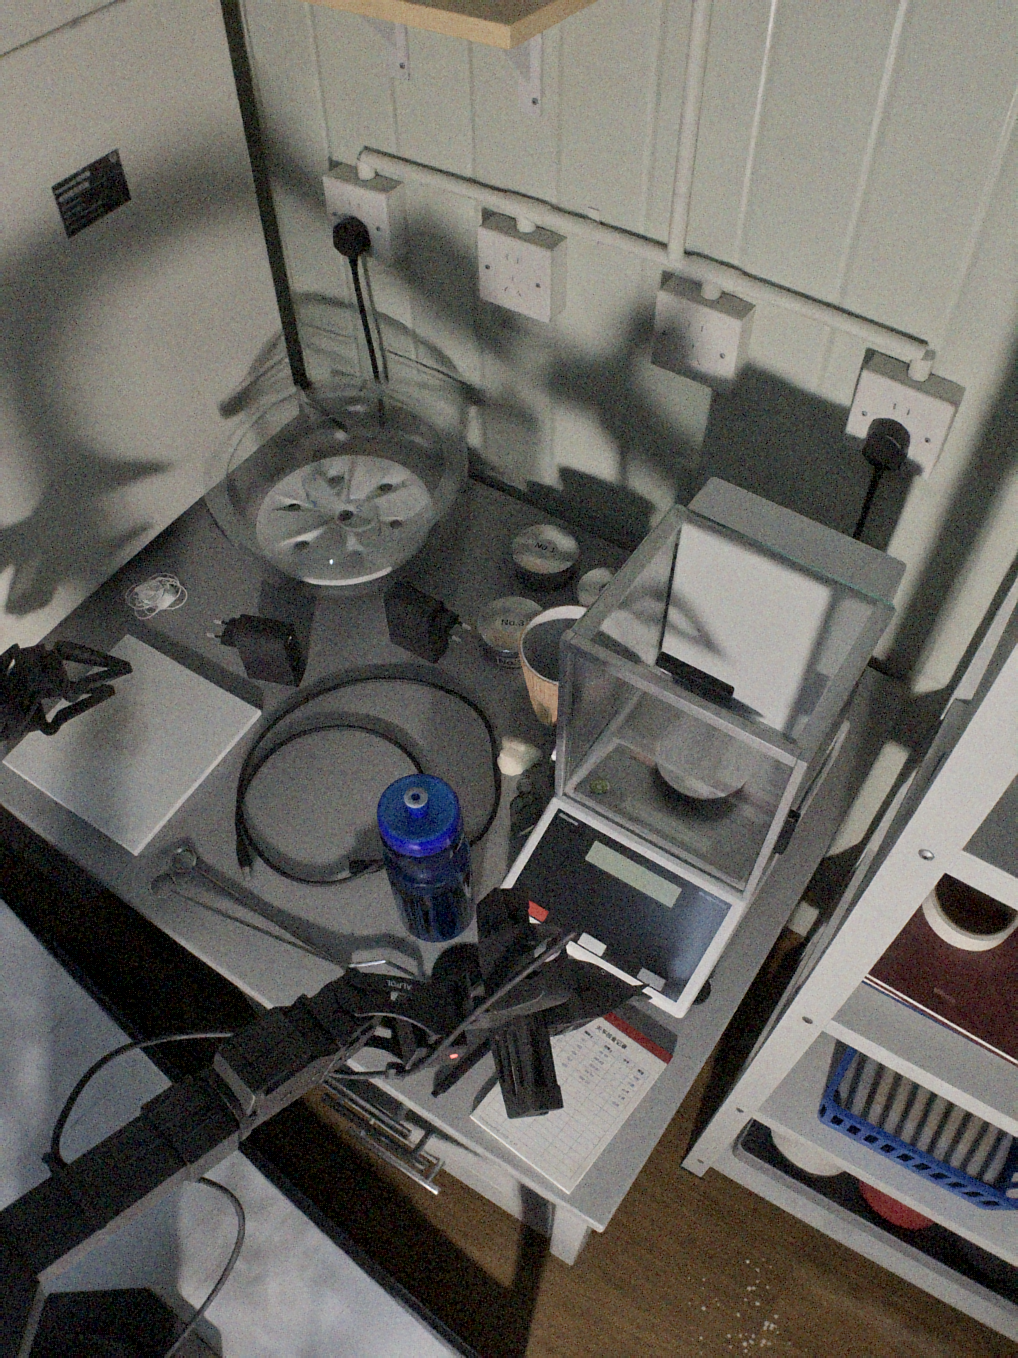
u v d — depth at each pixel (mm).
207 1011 1714
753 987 1753
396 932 973
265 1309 811
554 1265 1491
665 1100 884
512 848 1026
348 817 1043
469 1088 889
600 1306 1456
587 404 1149
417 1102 881
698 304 932
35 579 1080
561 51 854
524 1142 856
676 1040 916
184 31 905
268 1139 1593
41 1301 475
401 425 1364
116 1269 824
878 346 894
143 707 1107
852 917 752
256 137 1126
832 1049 1241
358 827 1037
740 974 952
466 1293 1465
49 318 940
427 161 1022
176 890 984
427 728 1106
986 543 976
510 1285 1473
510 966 608
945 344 856
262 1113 576
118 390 1060
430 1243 1507
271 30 1002
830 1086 1119
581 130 901
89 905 1820
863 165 783
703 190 880
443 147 999
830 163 797
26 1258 477
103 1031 948
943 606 1064
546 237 996
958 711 1101
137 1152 535
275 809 1047
